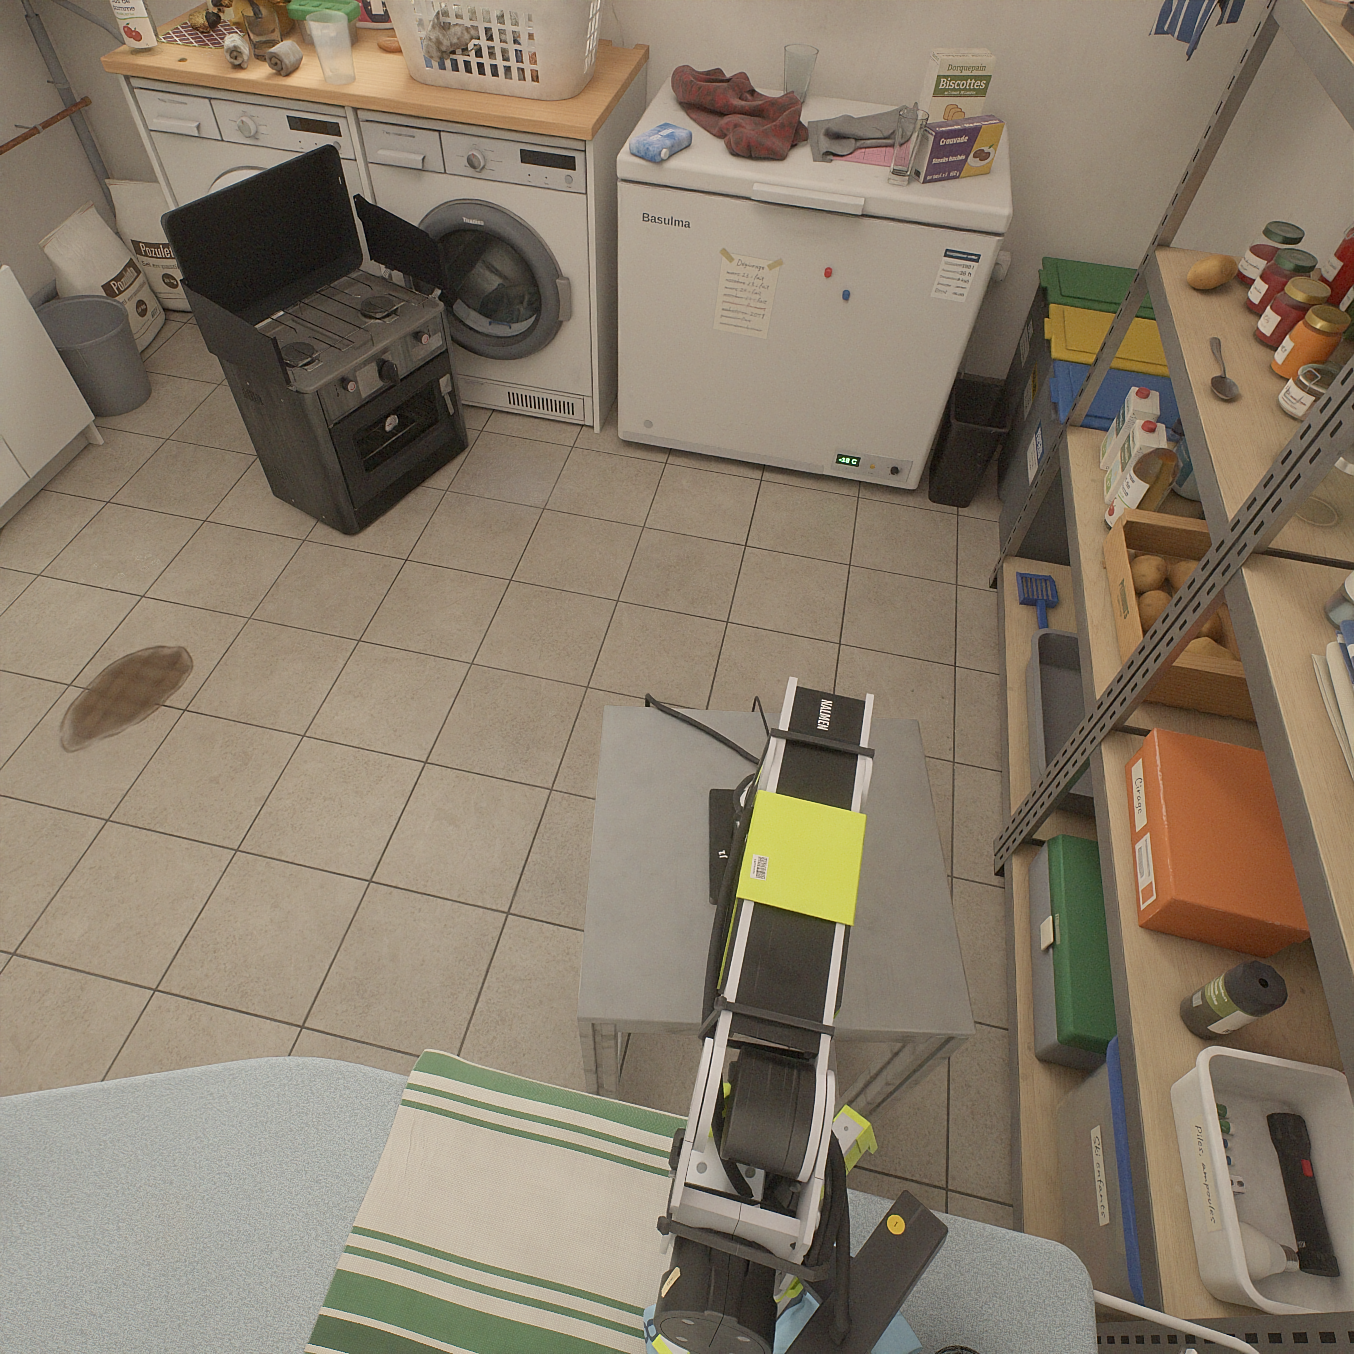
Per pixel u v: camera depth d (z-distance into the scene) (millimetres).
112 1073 1567
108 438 2656
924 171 2011
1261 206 2154
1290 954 1258
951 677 2226
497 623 2268
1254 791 1300
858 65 2356
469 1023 1650
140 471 2570
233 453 2640
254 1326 664
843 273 2159
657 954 934
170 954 1702
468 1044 1625
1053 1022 1500
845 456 2569
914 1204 497
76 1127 741
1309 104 2020
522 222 2318
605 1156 742
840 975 485
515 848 1875
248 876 1809
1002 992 1731
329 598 2295
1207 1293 1001
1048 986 1554
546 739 2052
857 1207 731
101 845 1837
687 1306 424
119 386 2661
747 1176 476
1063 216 2532
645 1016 893
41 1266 681
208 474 2576
